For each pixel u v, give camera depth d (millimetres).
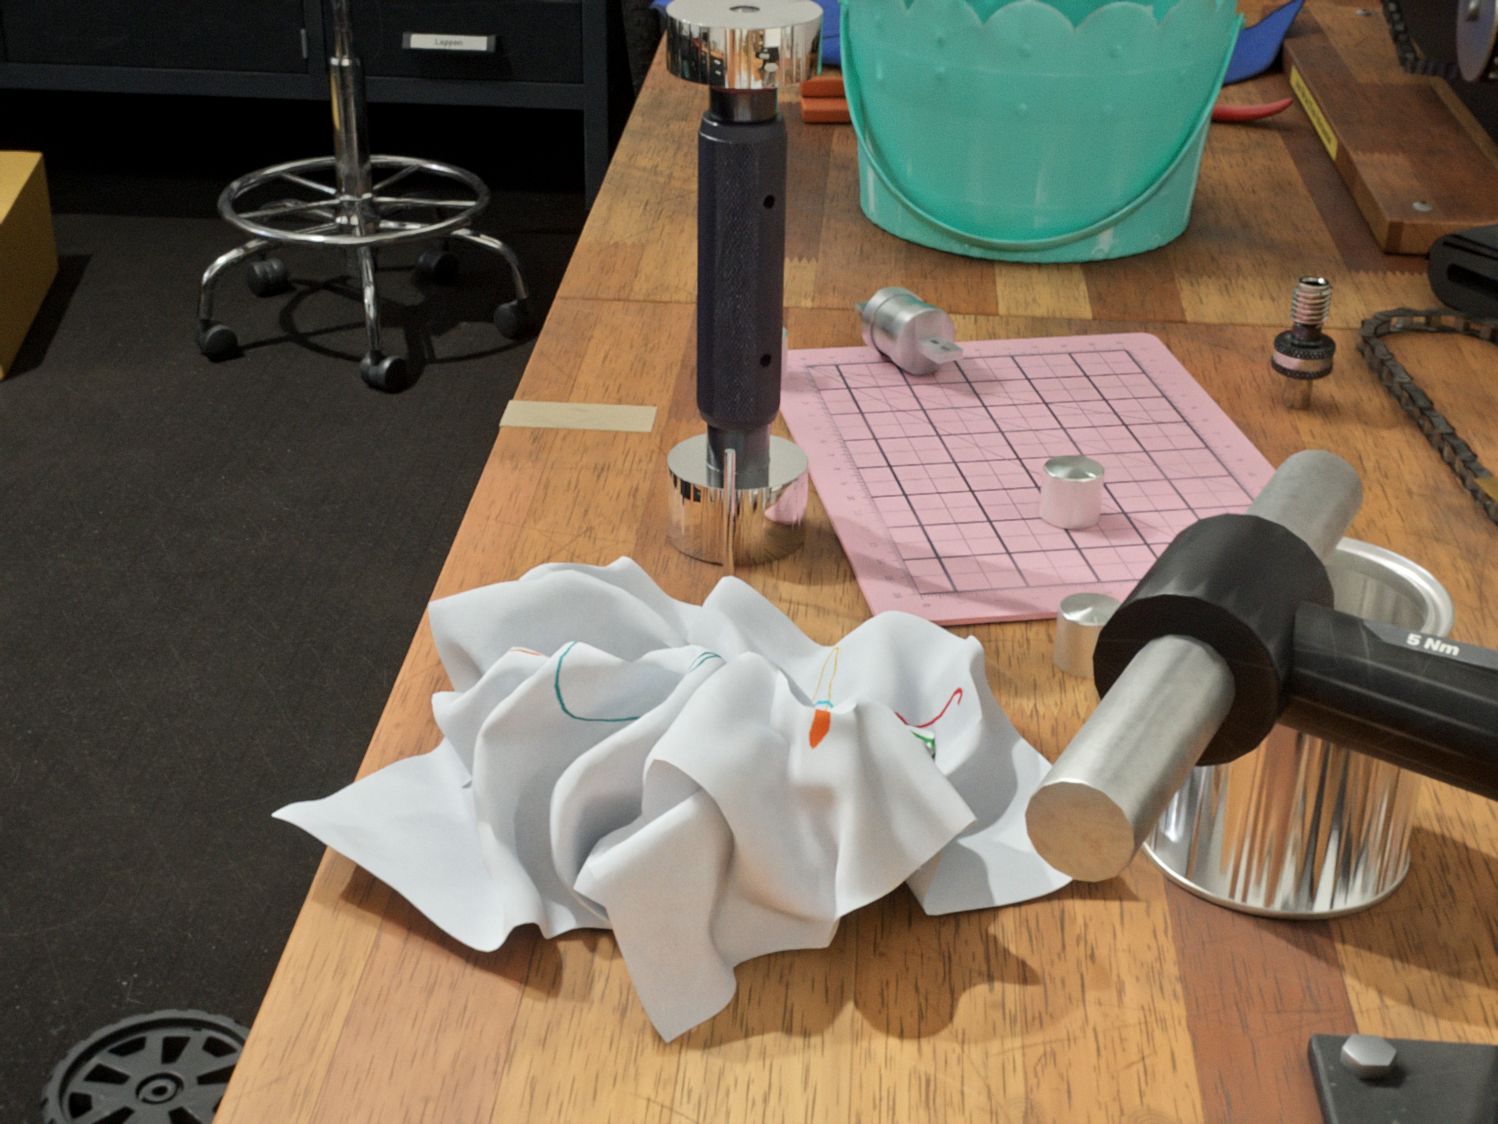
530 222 3659
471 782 632
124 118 4148
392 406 2963
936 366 912
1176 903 596
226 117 4166
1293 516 506
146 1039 1759
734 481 734
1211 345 958
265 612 2450
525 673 598
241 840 2060
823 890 560
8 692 2289
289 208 3071
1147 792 412
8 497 2697
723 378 746
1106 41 989
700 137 717
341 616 2445
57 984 1868
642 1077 530
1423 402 883
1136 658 454
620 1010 552
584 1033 544
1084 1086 530
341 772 2165
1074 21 1156
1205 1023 551
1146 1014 554
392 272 3423
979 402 890
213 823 2084
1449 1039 548
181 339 3162
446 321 3243
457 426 2908
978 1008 555
